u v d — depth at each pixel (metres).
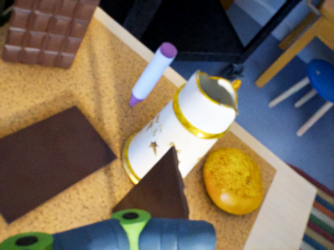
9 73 0.395
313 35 1.785
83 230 0.132
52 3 0.350
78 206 0.355
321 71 1.842
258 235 0.433
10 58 0.396
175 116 0.332
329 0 1.741
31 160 0.351
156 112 0.459
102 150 0.391
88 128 0.397
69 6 0.357
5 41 0.379
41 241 0.123
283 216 0.466
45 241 0.123
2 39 0.413
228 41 1.807
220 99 0.357
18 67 0.404
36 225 0.329
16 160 0.345
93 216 0.356
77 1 0.356
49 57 0.408
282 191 0.487
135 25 1.343
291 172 0.513
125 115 0.435
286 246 0.443
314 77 1.784
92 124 0.409
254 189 0.420
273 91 2.108
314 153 1.986
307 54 2.389
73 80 0.428
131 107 0.446
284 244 0.443
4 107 0.373
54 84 0.413
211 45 1.730
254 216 0.444
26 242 0.121
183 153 0.352
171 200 0.274
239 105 1.915
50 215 0.339
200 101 0.296
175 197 0.270
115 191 0.380
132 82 0.467
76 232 0.130
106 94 0.439
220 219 0.420
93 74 0.445
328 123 2.187
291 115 2.068
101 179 0.380
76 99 0.416
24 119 0.376
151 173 0.305
